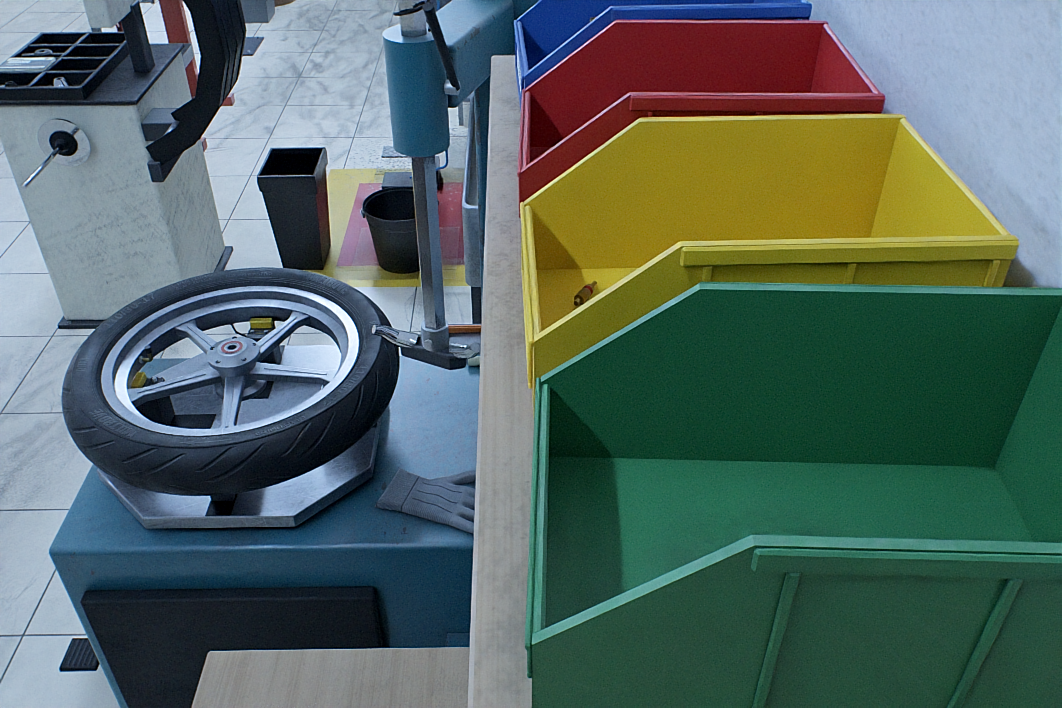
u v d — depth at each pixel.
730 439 0.318
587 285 0.407
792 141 0.391
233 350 1.679
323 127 4.581
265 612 1.657
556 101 0.516
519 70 0.587
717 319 0.288
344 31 5.767
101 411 1.541
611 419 0.314
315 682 1.096
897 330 0.288
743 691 0.232
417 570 1.641
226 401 1.628
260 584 1.657
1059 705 0.231
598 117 0.414
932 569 0.200
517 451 0.334
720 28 0.490
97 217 2.964
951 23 0.390
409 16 1.056
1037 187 0.328
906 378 0.299
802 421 0.312
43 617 2.236
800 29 0.490
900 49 0.441
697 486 0.314
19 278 3.465
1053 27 0.317
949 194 0.345
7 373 3.003
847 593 0.208
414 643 1.767
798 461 0.323
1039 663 0.221
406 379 1.975
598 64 0.503
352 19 5.960
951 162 0.392
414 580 1.657
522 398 0.357
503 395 0.359
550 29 0.616
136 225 2.983
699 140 0.390
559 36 0.620
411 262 3.451
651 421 0.314
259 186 3.266
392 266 3.464
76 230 2.991
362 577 1.650
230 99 4.778
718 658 0.225
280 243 3.428
